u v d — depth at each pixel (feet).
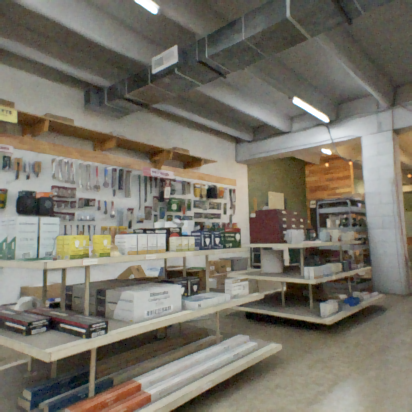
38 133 13.091
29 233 5.844
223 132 22.787
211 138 21.766
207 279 7.975
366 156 18.174
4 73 13.010
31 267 4.943
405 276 17.104
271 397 6.446
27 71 13.608
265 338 9.921
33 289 12.231
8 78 13.087
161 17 11.685
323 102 18.073
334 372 7.570
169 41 13.002
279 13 9.066
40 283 13.094
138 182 16.858
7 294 12.289
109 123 16.096
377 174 17.782
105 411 4.941
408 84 17.384
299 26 9.302
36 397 5.481
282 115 20.338
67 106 14.641
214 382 6.073
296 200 30.164
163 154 17.045
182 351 7.228
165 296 6.197
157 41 12.964
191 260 19.255
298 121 20.944
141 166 16.999
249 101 17.722
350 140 19.101
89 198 14.438
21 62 13.487
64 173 14.108
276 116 19.821
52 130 13.912
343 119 19.059
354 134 18.632
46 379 6.438
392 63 15.315
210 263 19.669
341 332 10.527
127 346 8.019
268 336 10.109
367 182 18.059
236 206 23.252
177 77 11.881
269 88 17.124
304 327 11.054
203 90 15.064
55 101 14.283
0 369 7.097
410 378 7.384
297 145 20.702
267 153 22.016
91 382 5.403
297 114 20.846
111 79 14.688
